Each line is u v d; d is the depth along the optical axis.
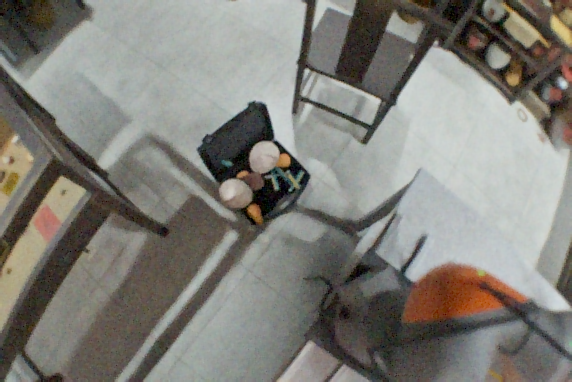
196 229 1.703
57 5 2.067
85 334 1.527
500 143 1.936
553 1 1.308
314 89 1.928
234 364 1.555
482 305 0.410
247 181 1.701
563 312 0.395
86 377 1.466
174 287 1.627
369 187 1.805
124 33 1.982
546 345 0.361
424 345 0.422
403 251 0.895
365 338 0.662
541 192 1.878
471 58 1.972
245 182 1.702
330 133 1.866
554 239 1.805
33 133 0.656
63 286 1.578
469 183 1.850
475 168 1.877
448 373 0.390
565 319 0.376
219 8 2.056
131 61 1.924
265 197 1.758
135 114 1.835
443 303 0.432
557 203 1.870
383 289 0.693
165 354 1.542
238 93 1.895
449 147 1.896
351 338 0.735
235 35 1.999
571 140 1.724
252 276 1.665
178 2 2.063
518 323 0.389
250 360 1.565
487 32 1.797
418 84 1.990
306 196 1.774
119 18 2.018
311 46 1.419
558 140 1.865
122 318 1.568
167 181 1.752
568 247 1.799
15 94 0.865
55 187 0.907
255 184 1.711
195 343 1.568
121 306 1.583
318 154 1.832
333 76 1.389
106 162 1.758
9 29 2.011
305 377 0.804
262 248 1.700
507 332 0.393
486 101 2.008
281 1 2.096
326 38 1.436
